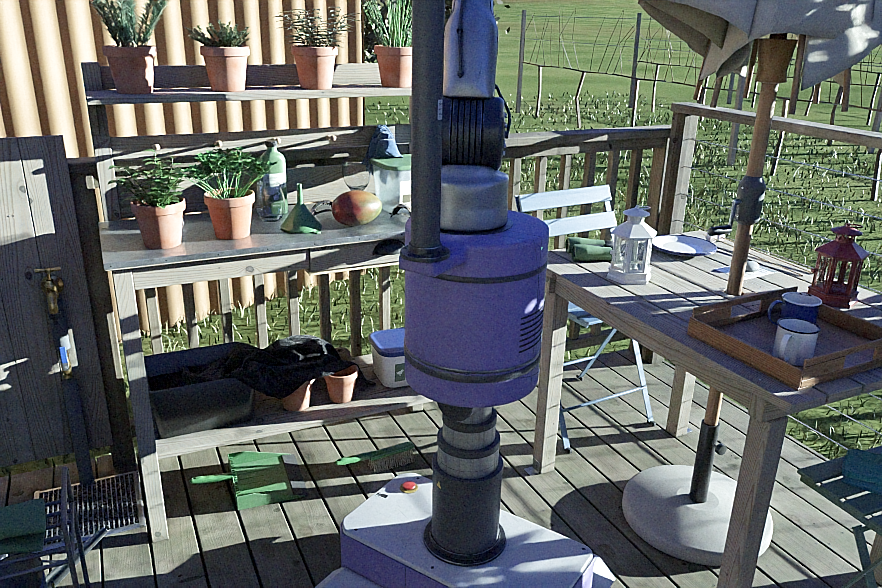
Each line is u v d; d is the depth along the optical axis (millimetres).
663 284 2012
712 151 8394
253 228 2052
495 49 1404
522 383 1493
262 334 2496
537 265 1420
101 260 2179
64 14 2892
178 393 2023
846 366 1548
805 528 2190
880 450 1693
